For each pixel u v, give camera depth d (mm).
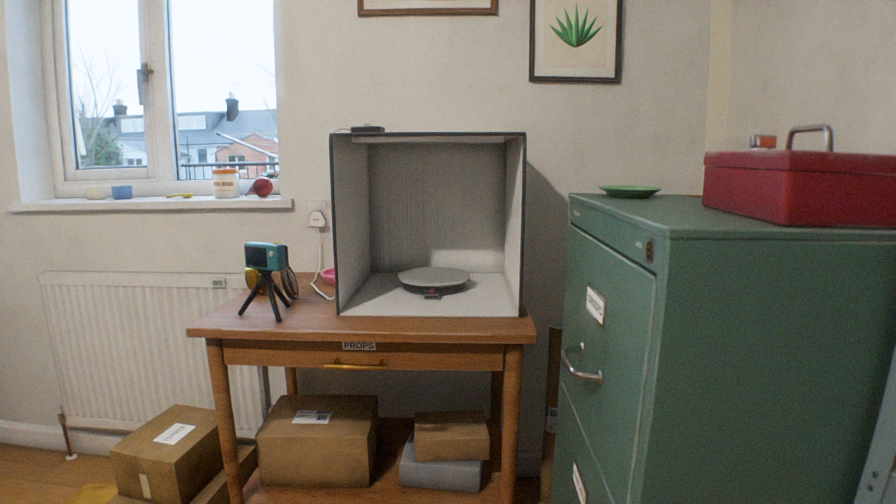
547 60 1443
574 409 862
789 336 484
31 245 1629
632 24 1419
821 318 479
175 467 1189
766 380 495
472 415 1373
